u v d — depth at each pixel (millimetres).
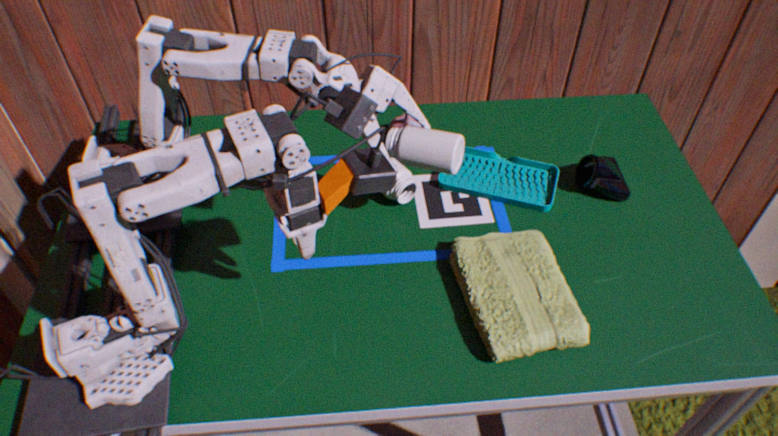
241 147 495
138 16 915
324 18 947
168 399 619
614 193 823
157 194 473
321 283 747
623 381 659
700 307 723
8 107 1014
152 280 574
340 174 562
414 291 739
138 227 772
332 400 645
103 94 1012
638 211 826
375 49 993
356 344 690
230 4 916
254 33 952
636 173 876
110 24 919
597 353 682
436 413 657
